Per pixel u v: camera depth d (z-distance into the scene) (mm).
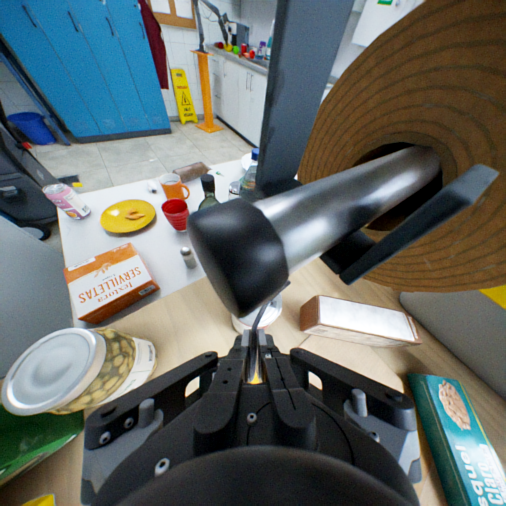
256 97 2121
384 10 1291
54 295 498
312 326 262
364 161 108
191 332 293
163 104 2277
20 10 1367
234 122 2707
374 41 74
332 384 78
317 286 378
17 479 188
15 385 135
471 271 80
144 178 1903
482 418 277
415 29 64
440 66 63
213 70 2575
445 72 63
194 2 1878
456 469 213
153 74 2031
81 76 1753
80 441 209
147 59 1922
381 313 264
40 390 135
